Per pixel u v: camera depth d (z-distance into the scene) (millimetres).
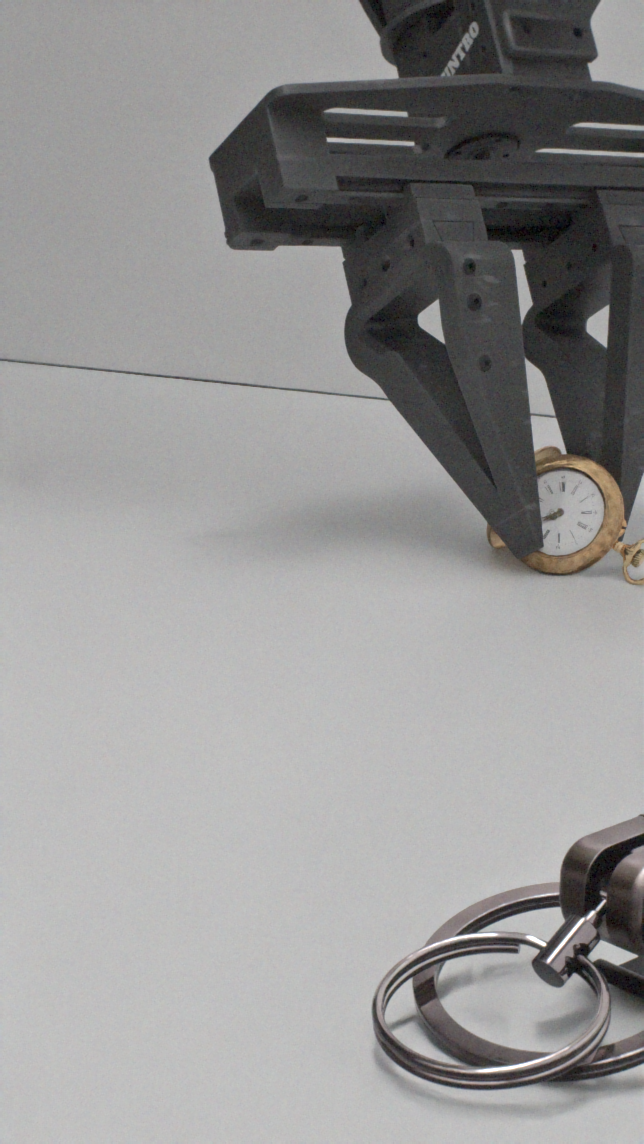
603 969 266
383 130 511
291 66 817
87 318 875
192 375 860
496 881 303
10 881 293
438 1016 248
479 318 491
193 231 848
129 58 844
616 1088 239
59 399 783
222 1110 228
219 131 835
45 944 271
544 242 549
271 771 349
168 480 621
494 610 474
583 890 256
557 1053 232
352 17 803
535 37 504
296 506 590
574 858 258
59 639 428
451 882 301
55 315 880
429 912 289
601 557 512
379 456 686
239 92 828
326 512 583
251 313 844
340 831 321
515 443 499
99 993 257
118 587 478
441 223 498
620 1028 255
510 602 483
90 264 869
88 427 717
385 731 375
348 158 492
